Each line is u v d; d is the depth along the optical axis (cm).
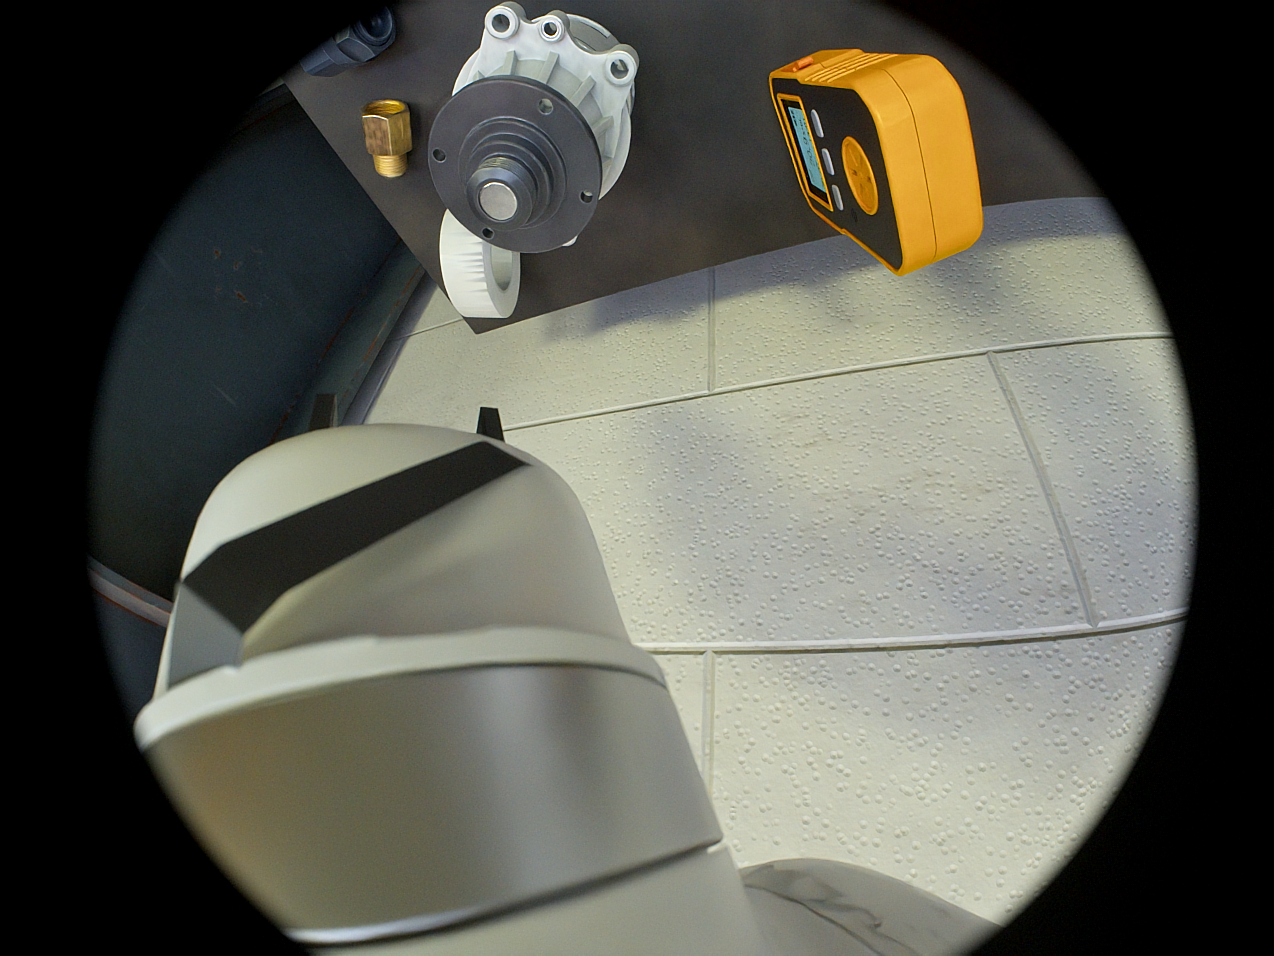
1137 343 28.2
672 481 35.0
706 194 27.7
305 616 5.4
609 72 17.0
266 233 50.4
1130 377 27.2
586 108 18.0
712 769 24.4
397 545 6.4
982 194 25.3
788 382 36.4
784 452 33.2
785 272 43.4
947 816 19.9
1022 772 19.7
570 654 5.0
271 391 51.0
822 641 26.0
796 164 23.6
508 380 48.4
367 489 5.9
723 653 27.4
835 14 18.9
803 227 28.8
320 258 57.9
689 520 32.8
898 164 13.3
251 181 47.8
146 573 37.0
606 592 8.4
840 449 31.9
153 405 38.6
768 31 20.1
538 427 43.0
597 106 18.4
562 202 18.3
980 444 28.7
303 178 55.0
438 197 28.7
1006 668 22.2
